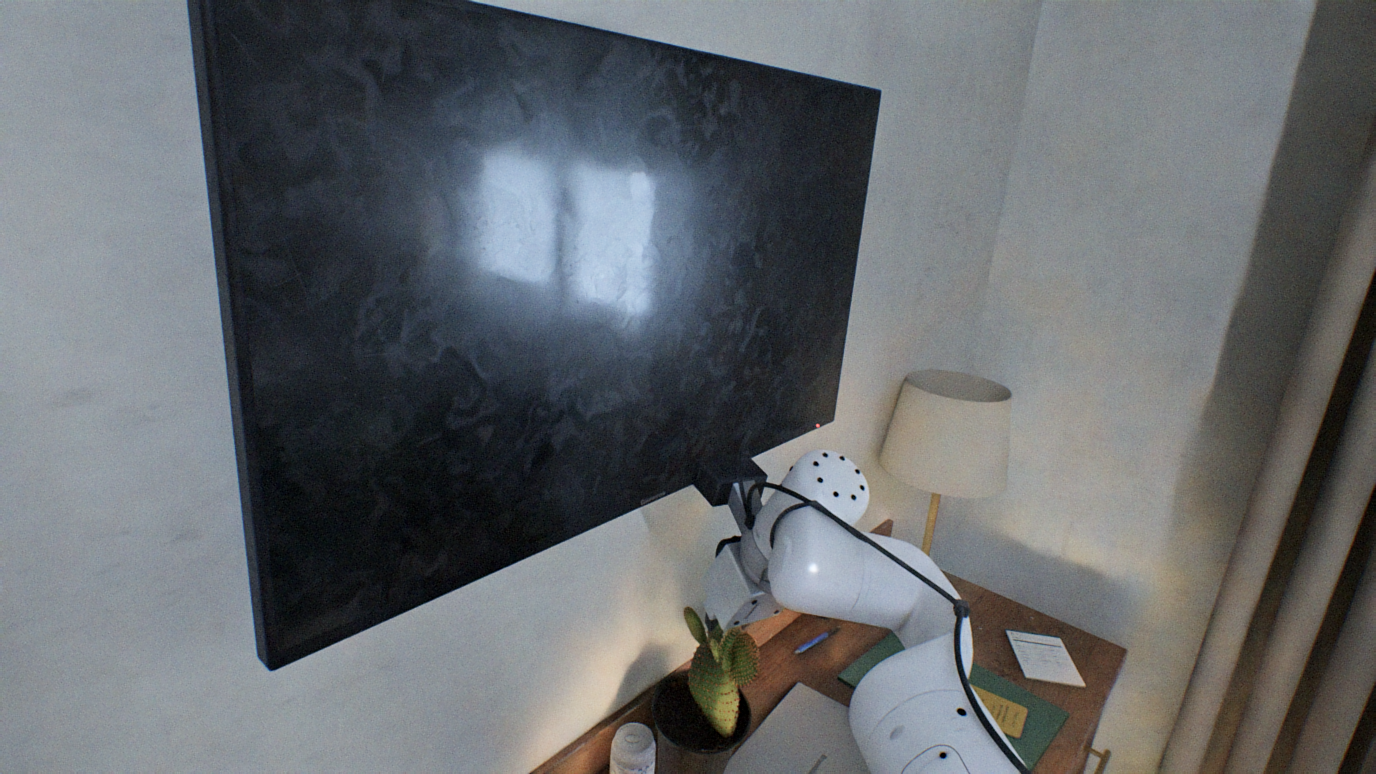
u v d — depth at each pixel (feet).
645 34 2.764
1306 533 4.604
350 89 1.823
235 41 1.618
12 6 1.494
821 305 3.836
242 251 1.731
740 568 2.457
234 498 2.059
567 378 2.612
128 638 1.944
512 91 2.164
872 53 3.998
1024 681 4.497
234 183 1.684
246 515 1.940
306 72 1.739
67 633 1.837
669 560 3.737
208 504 2.012
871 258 4.579
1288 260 4.983
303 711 2.386
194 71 1.646
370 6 1.810
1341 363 4.384
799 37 3.477
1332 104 4.711
